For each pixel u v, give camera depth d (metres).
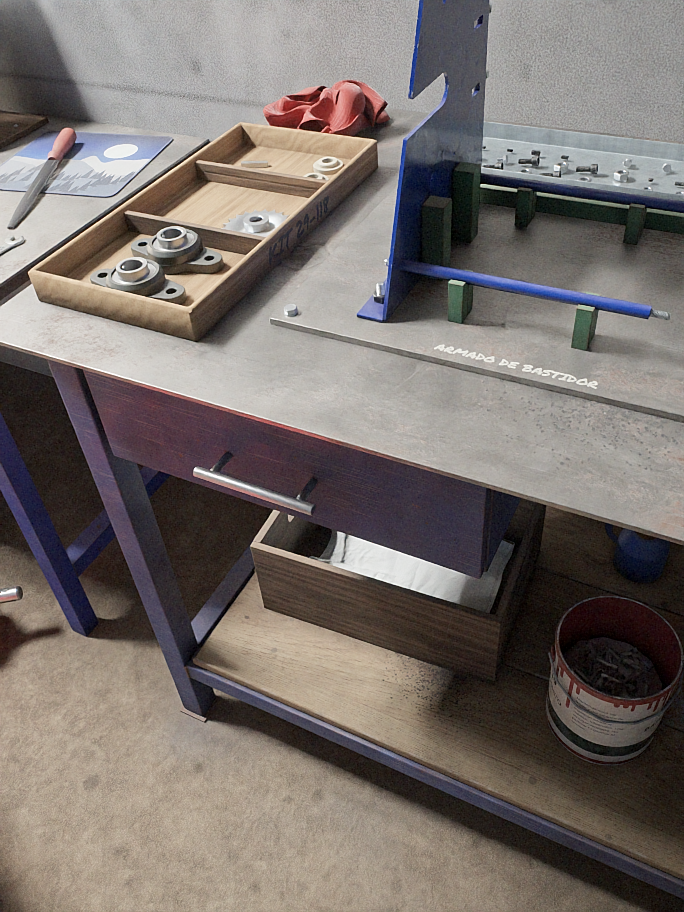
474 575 0.855
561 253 0.933
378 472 0.820
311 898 1.270
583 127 1.209
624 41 1.111
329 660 1.352
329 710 1.285
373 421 0.753
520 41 1.172
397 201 0.803
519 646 1.346
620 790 1.161
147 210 1.073
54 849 1.353
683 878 1.082
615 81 1.148
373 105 1.222
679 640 1.116
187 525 1.872
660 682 1.171
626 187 1.005
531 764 1.198
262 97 1.428
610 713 1.089
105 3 1.453
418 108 1.308
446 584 1.397
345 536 1.499
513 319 0.844
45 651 1.645
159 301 0.858
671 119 1.146
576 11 1.114
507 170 1.117
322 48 1.318
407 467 0.794
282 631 1.401
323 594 1.329
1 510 1.951
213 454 0.935
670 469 0.681
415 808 1.361
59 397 2.263
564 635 1.200
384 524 0.871
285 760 1.439
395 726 1.257
